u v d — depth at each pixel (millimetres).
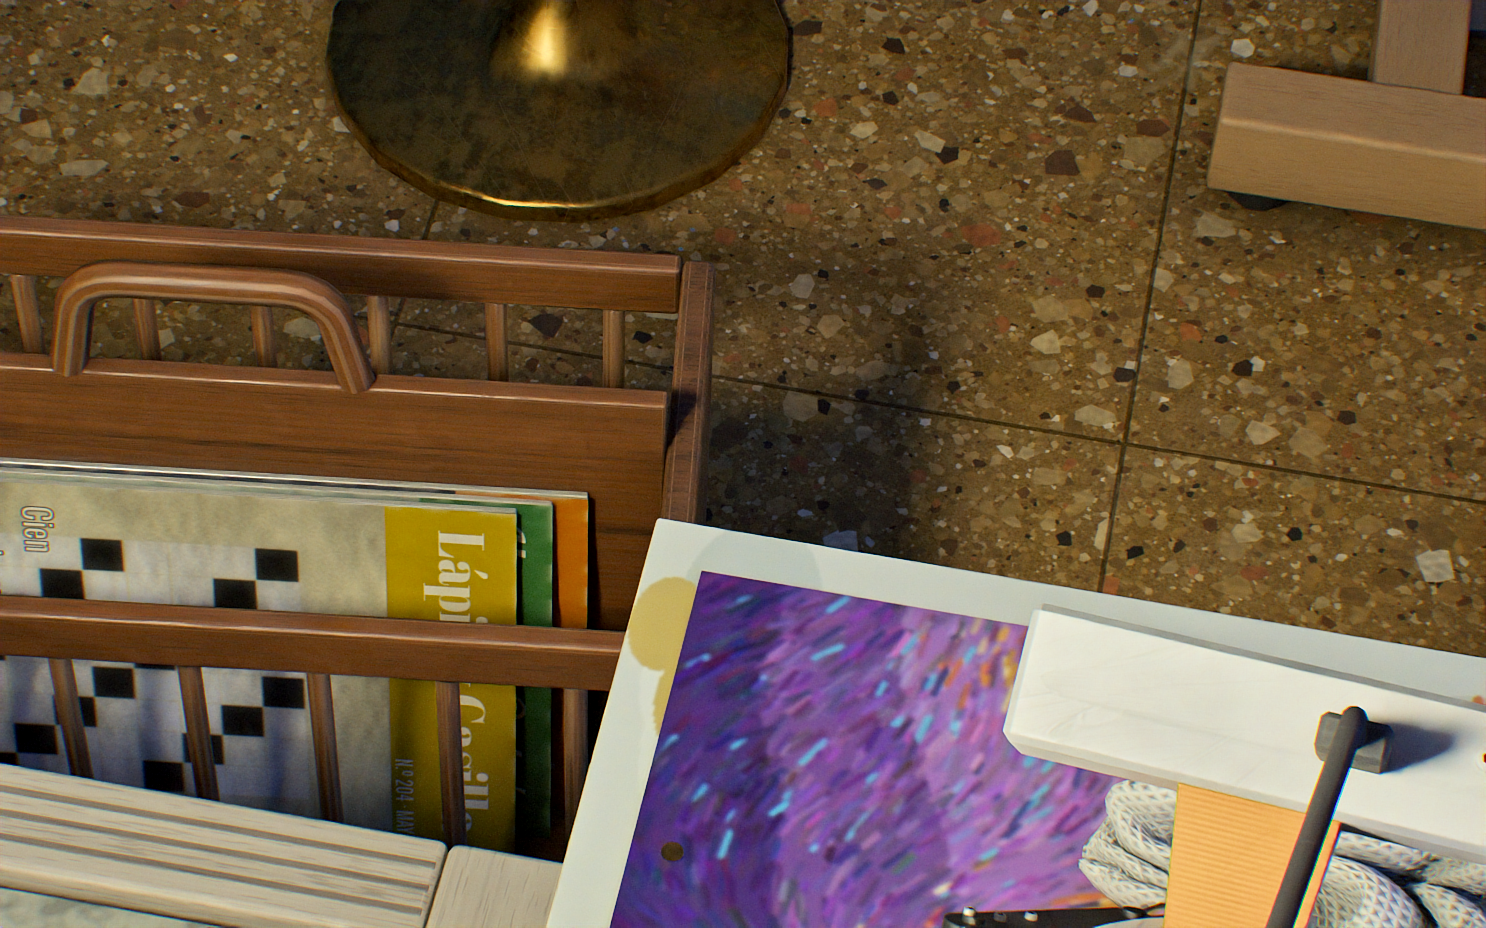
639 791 949
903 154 2068
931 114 2089
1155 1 2155
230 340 1962
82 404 1526
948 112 2090
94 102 2076
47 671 1618
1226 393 1958
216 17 2124
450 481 1553
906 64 2115
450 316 1978
